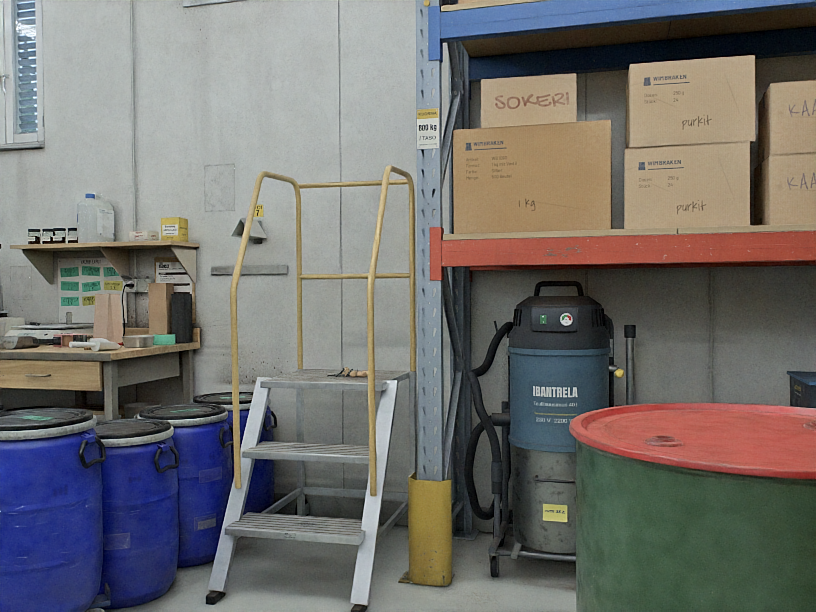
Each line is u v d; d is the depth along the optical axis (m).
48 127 4.070
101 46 3.970
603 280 3.314
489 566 3.035
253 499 3.443
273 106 3.715
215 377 3.835
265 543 3.334
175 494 2.792
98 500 2.398
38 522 2.214
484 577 2.919
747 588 0.980
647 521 1.064
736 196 2.638
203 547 3.049
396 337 3.573
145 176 3.917
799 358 3.112
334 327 3.656
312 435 3.700
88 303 4.012
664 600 1.045
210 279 3.830
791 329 3.118
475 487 3.488
